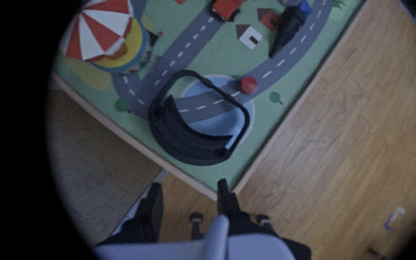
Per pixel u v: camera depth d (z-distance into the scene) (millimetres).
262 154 407
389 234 1222
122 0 222
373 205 1154
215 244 58
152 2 358
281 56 428
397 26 1162
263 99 422
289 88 436
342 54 1047
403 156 1206
